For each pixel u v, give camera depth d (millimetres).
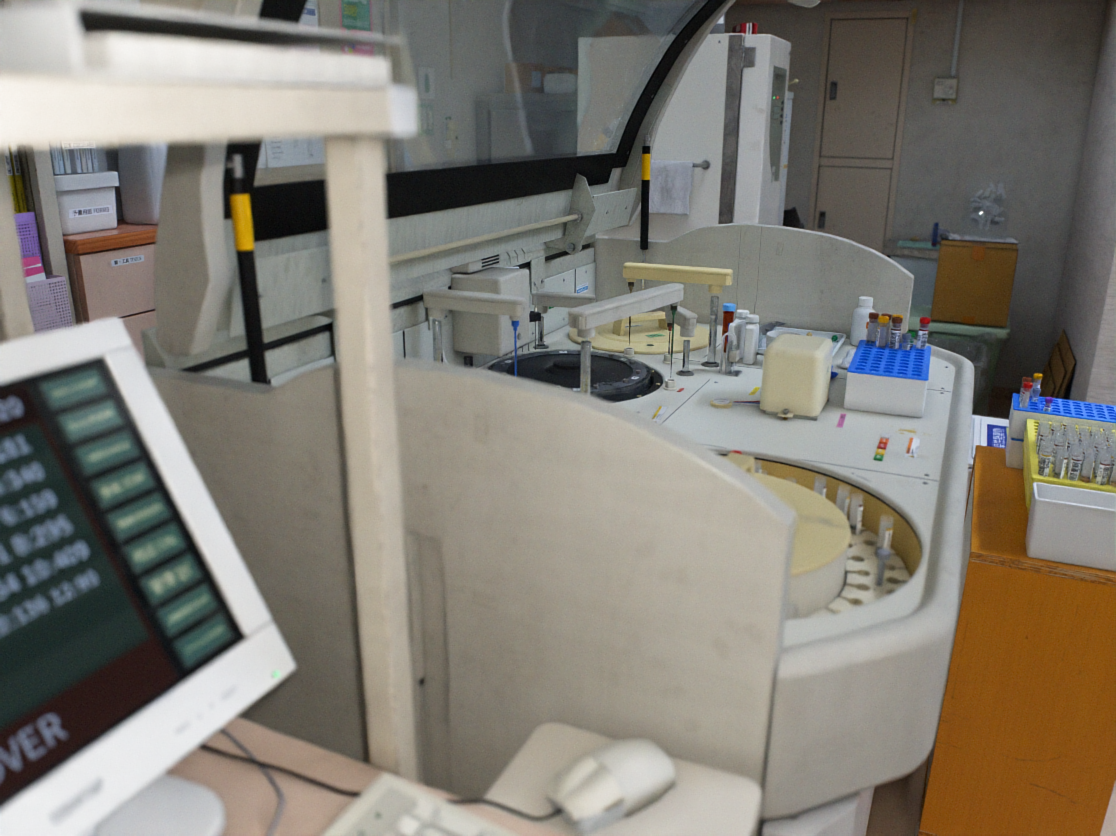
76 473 599
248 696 648
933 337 3913
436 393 796
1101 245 3118
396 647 683
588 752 782
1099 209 3293
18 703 521
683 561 740
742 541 712
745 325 1697
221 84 431
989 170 4283
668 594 755
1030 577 1459
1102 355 2918
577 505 767
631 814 709
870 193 4541
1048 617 1465
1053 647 1475
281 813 666
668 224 3086
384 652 677
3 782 500
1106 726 1474
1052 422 1779
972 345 3787
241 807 671
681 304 2008
